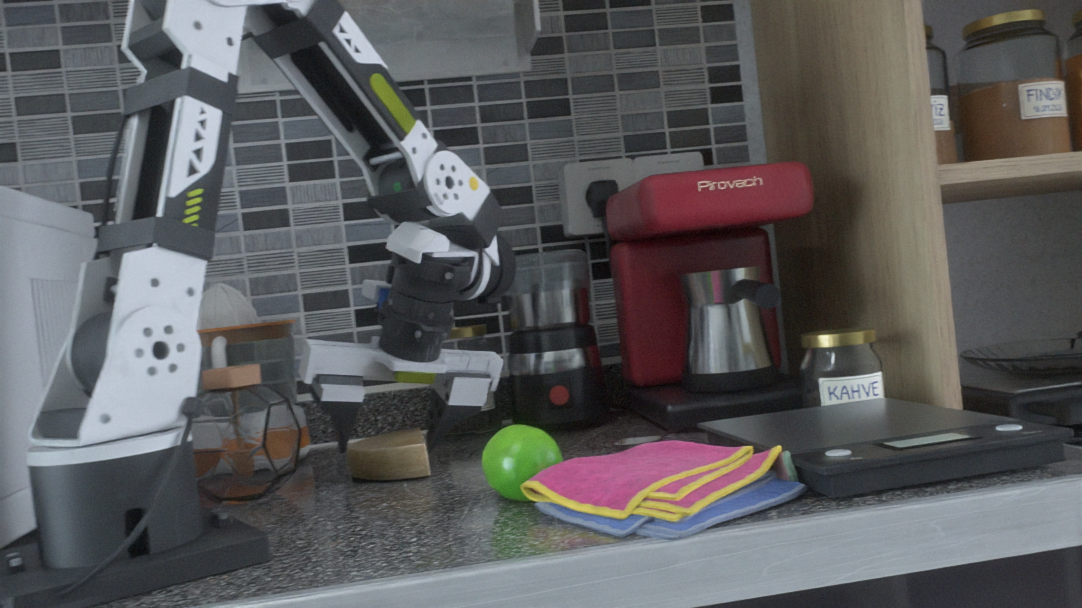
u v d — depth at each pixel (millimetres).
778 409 876
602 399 993
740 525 530
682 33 1142
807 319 1087
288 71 748
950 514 535
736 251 1007
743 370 896
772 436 668
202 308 935
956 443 577
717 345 902
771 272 1015
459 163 813
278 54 737
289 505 737
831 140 979
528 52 1101
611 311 1130
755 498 564
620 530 539
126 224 606
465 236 830
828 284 1023
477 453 890
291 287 1078
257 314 1072
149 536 552
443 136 1102
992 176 838
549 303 973
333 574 524
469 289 840
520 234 1115
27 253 729
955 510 536
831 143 980
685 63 1142
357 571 524
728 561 517
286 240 1077
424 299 802
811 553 524
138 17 648
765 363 908
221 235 1067
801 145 1051
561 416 966
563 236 1122
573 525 574
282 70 750
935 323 825
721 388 899
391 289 816
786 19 1053
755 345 905
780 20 1069
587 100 1125
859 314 961
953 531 536
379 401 1072
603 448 840
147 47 632
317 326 1082
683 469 597
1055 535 545
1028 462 581
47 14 1040
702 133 1146
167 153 605
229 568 553
